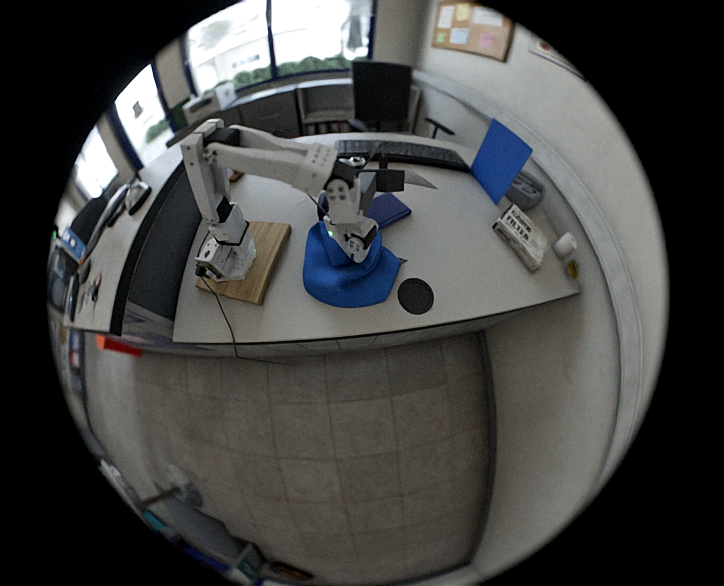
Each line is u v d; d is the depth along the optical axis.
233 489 0.616
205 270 0.251
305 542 0.480
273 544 0.419
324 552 0.439
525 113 0.341
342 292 0.302
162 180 0.229
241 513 0.528
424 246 0.369
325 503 0.660
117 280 0.140
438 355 1.013
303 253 0.353
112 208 0.207
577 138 0.171
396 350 1.020
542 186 0.391
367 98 0.771
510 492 0.437
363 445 0.824
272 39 0.475
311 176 0.151
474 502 0.608
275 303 0.316
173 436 0.681
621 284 0.159
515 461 0.528
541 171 0.423
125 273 0.158
